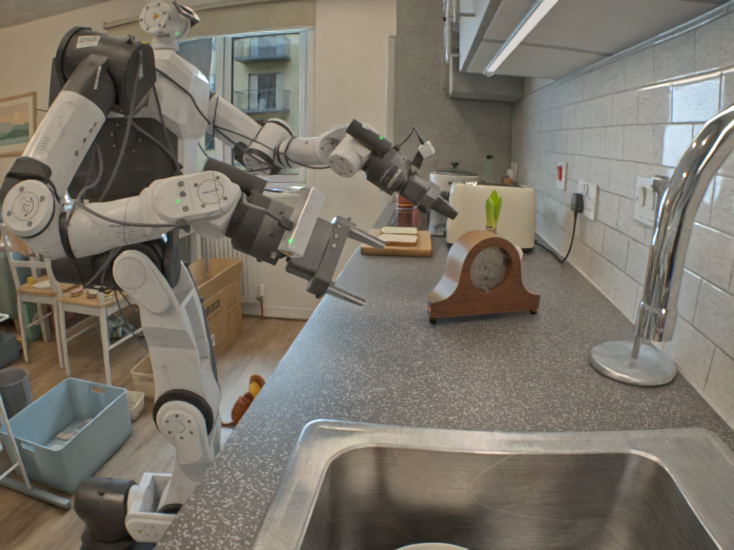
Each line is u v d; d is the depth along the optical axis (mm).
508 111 2256
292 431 509
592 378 618
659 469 417
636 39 728
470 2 979
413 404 569
